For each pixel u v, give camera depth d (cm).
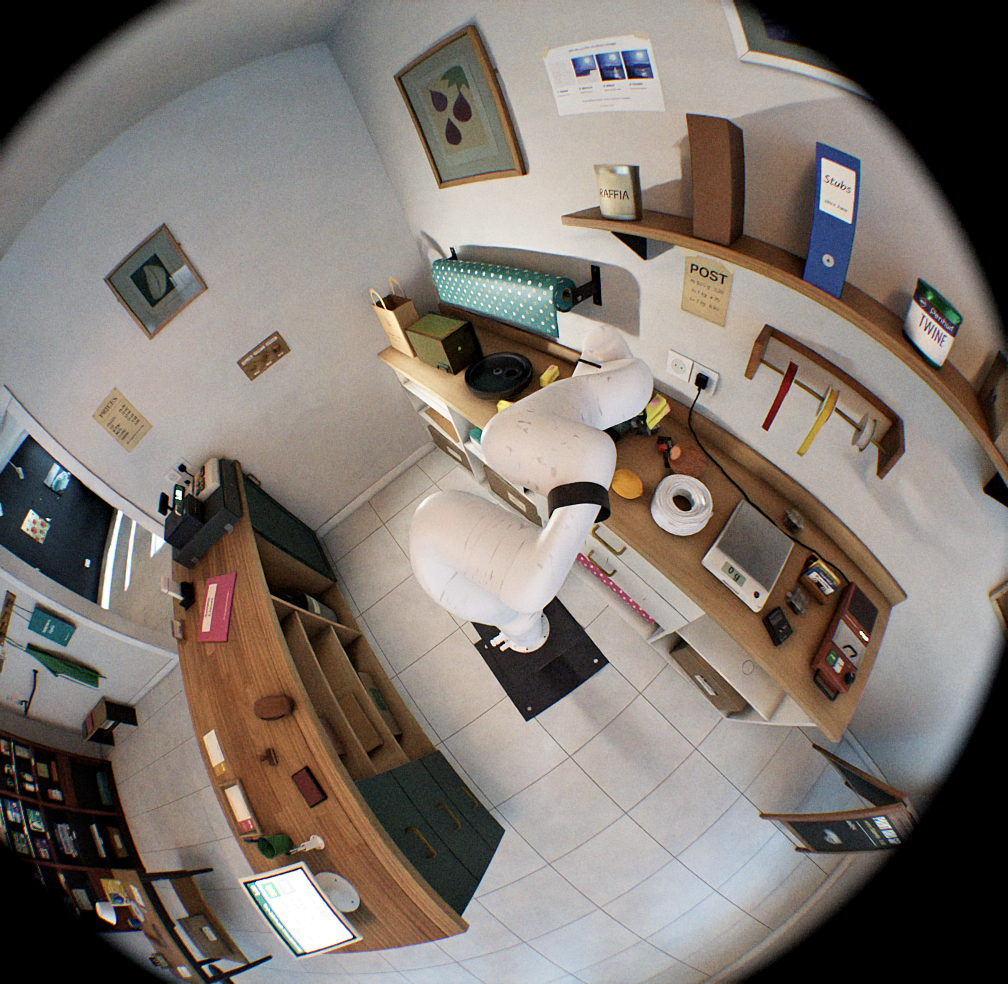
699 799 75.2
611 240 67.1
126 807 104.1
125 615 257.6
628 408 39.6
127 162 35.6
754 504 68.0
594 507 28.4
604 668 131.6
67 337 62.1
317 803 54.5
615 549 94.0
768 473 67.4
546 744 118.9
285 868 33.8
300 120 68.8
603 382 38.4
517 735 125.3
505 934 52.2
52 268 38.9
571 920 51.2
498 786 112.0
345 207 111.4
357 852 45.3
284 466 177.9
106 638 138.4
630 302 78.5
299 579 169.9
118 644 148.1
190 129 43.9
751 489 71.0
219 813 114.4
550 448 29.1
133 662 164.1
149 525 135.1
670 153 34.3
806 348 39.2
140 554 312.4
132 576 293.7
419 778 88.9
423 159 87.7
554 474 29.1
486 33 25.3
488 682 144.5
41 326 48.2
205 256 89.6
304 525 206.7
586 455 27.4
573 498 26.9
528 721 128.0
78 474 92.3
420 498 221.0
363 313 153.1
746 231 35.3
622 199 43.1
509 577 28.2
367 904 33.9
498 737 127.0
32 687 80.5
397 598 184.7
